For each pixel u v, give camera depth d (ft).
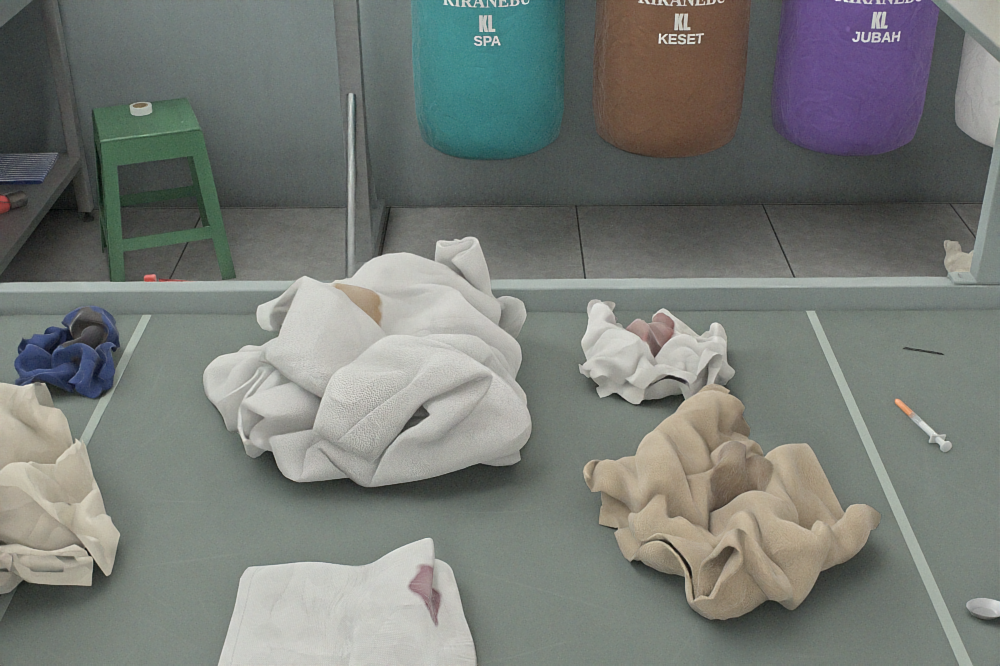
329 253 12.601
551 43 10.703
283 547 4.437
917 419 5.093
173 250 12.692
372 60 12.806
